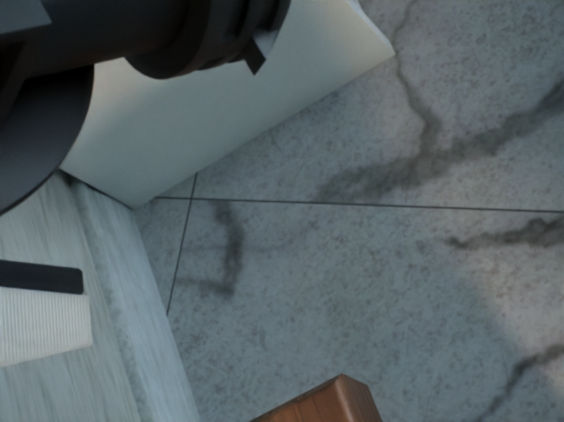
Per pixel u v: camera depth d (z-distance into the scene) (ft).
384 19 3.779
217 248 3.792
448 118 3.572
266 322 3.632
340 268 3.578
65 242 3.545
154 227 3.926
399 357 3.407
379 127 3.667
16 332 0.253
